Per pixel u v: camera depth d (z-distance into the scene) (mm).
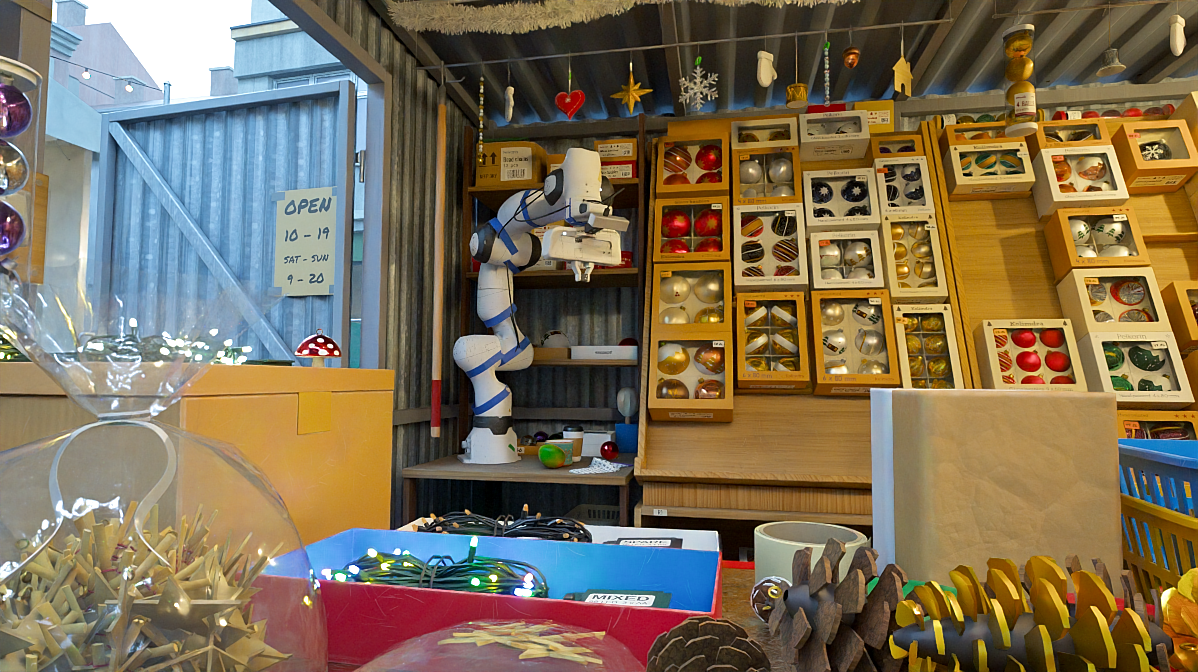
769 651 427
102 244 1983
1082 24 1943
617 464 1920
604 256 1568
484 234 1887
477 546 529
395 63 1981
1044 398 452
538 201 1791
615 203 2399
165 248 1954
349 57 1661
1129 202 1884
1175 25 1508
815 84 2325
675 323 1869
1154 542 452
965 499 456
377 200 1787
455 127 2429
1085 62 2155
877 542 597
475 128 2596
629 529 651
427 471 1808
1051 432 450
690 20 1949
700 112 2502
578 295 2559
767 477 1626
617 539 611
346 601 406
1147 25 1914
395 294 1954
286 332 1815
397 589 399
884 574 282
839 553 273
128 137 1983
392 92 1933
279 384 520
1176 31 1505
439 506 2276
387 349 1926
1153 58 2091
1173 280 1770
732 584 567
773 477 1624
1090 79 2229
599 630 370
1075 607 246
